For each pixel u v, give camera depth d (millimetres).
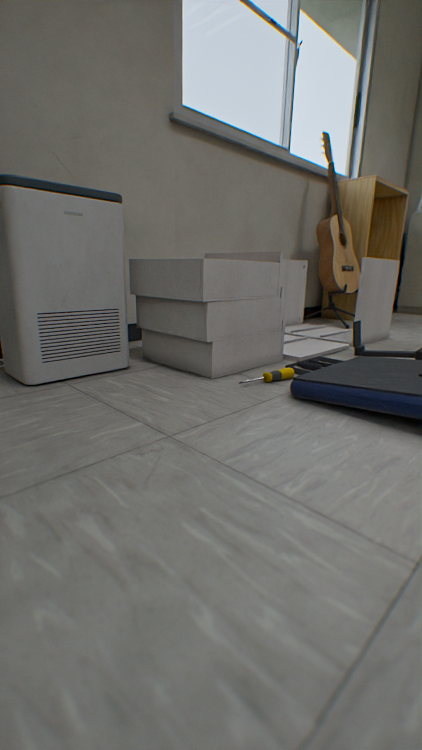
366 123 2696
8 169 1202
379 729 263
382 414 860
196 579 388
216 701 278
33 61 1189
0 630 329
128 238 1552
